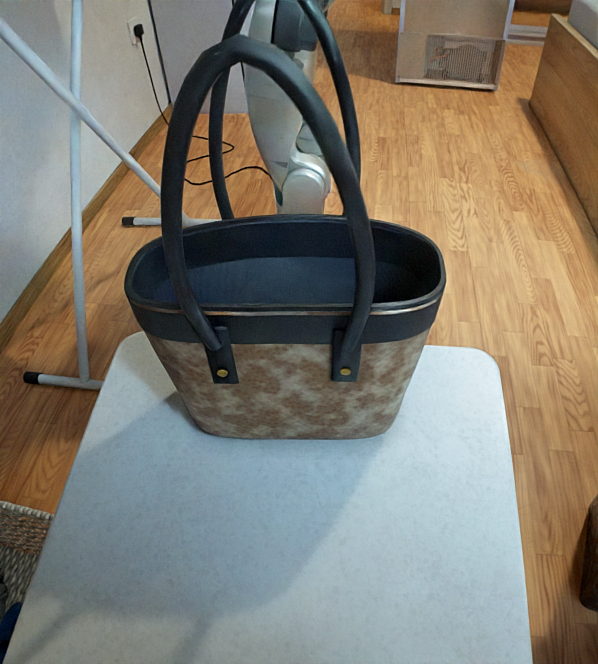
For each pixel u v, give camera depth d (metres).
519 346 1.100
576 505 0.838
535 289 1.224
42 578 0.376
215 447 0.456
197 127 1.970
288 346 0.344
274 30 0.705
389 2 3.097
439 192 1.546
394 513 0.405
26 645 0.341
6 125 1.110
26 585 0.784
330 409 0.401
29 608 0.360
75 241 0.983
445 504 0.407
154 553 0.390
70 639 0.344
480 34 1.938
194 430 0.470
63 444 0.982
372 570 0.374
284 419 0.414
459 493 0.413
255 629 0.348
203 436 0.465
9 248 1.180
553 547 0.791
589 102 1.411
